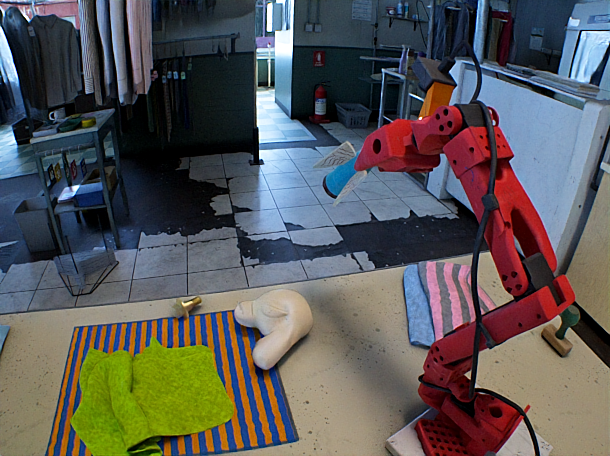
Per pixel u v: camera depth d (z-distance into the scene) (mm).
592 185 1551
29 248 2173
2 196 2975
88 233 2433
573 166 1623
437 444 355
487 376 469
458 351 309
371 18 4505
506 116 2113
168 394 421
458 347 309
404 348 519
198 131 3827
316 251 2347
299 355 506
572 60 3143
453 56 324
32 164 3719
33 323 509
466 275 607
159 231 2483
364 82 4988
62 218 2607
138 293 1931
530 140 1950
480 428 323
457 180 2754
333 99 5017
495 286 640
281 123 4831
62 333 500
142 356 436
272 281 2075
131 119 3546
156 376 426
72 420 365
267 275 2118
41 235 2148
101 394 381
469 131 265
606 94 2864
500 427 310
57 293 1868
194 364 459
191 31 3252
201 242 2381
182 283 2026
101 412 367
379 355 508
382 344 526
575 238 1829
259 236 2463
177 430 380
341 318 571
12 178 3370
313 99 4794
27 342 473
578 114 1558
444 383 353
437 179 2954
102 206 2120
